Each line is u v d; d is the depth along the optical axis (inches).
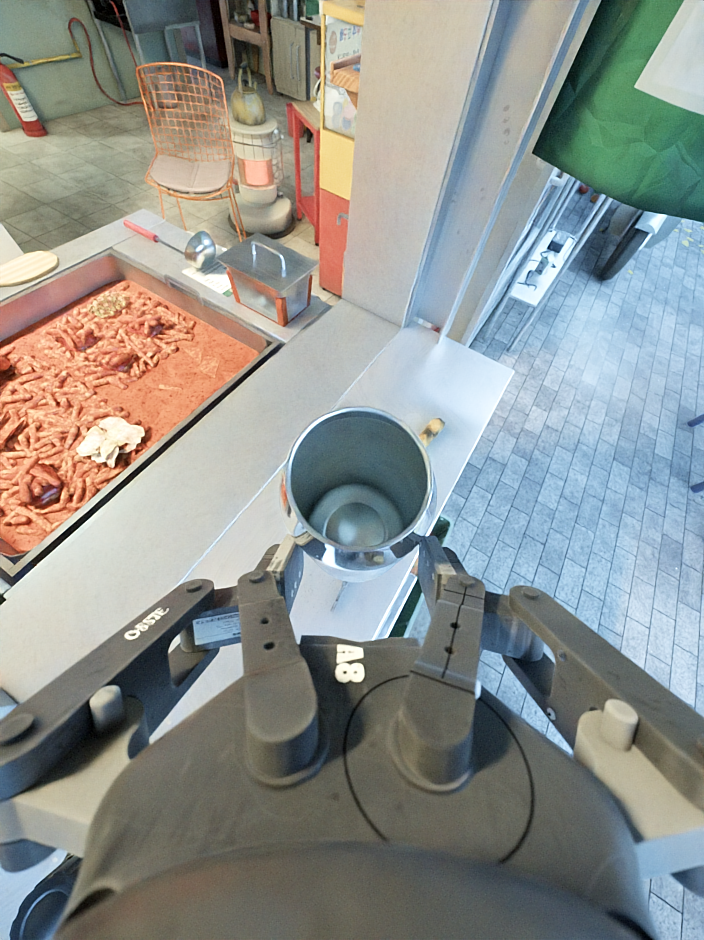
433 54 15.38
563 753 2.27
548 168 45.36
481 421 23.61
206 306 30.03
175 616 3.57
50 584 15.90
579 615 53.92
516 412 73.29
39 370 27.22
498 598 4.27
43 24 101.88
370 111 18.13
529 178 52.20
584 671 2.97
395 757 2.18
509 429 70.78
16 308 28.20
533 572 56.49
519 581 55.49
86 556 16.65
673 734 2.34
